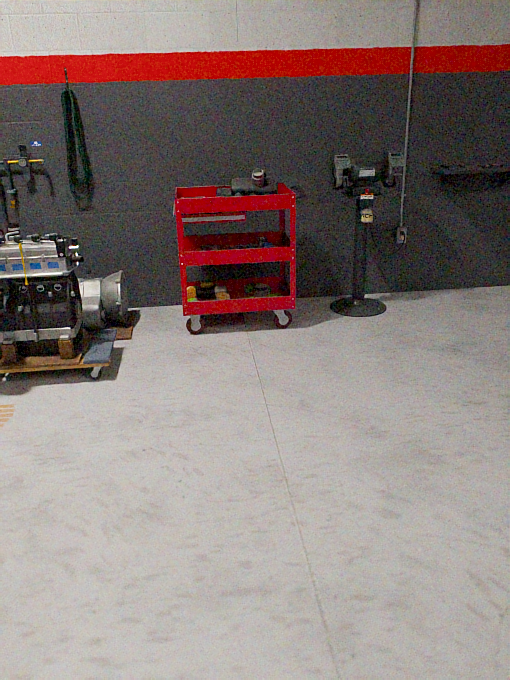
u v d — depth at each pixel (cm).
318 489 242.2
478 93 415.8
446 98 414.8
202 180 418.7
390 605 187.7
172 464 261.0
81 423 295.1
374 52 398.9
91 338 358.6
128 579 200.5
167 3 375.8
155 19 378.4
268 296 402.3
